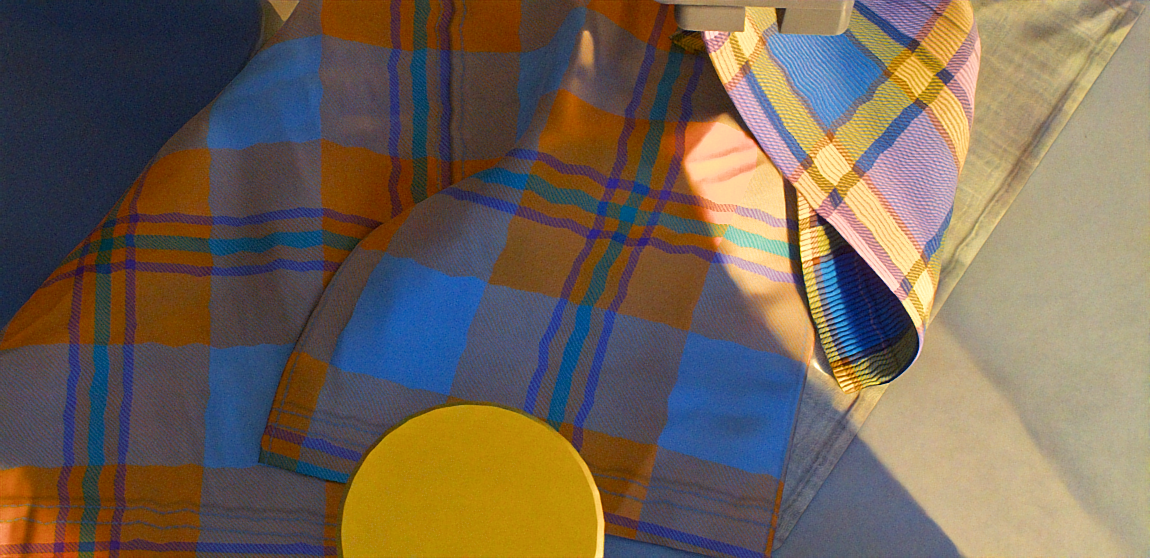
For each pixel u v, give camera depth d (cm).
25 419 75.4
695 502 74.6
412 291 74.4
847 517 74.7
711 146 74.8
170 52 113.8
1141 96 81.2
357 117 79.4
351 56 80.4
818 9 59.3
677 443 75.4
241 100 79.9
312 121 78.8
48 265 109.0
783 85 72.7
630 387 76.1
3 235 109.6
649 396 76.0
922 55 76.5
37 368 76.0
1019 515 74.9
